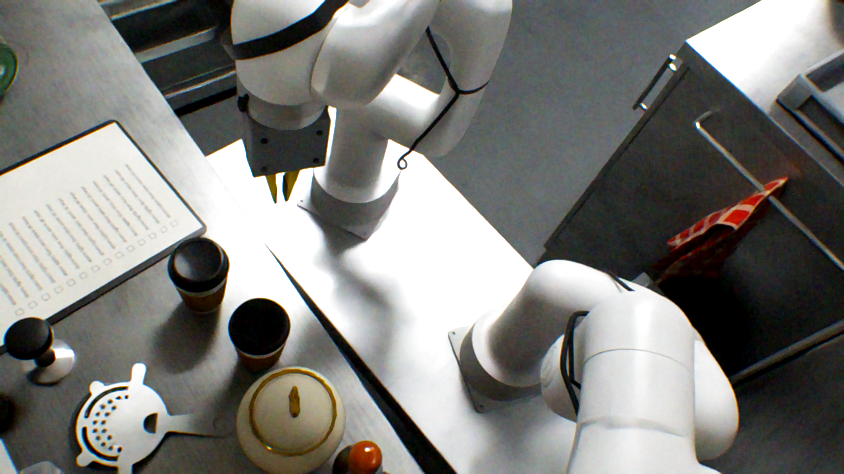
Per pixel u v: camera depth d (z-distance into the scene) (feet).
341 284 3.218
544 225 6.917
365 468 2.200
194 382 2.502
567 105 7.904
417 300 3.260
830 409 2.970
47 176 2.793
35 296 2.528
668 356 1.490
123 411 2.337
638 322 1.544
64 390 2.393
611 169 5.270
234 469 2.376
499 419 3.036
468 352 2.993
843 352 3.654
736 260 4.694
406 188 3.592
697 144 4.518
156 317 2.598
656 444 1.356
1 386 2.356
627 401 1.424
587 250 5.959
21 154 2.836
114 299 2.600
